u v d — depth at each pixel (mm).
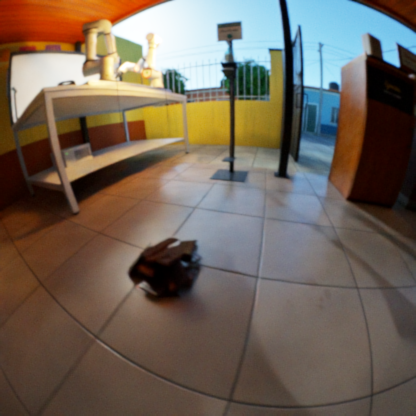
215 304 460
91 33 696
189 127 3165
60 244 687
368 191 887
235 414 178
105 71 904
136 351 321
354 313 341
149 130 3475
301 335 336
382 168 773
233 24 870
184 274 505
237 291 497
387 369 128
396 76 433
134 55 2510
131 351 318
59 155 770
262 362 291
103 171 1897
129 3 877
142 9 1070
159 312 435
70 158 1290
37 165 1494
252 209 951
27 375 131
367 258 522
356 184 910
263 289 494
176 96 1866
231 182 1335
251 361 298
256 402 200
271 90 2348
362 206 914
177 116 3125
